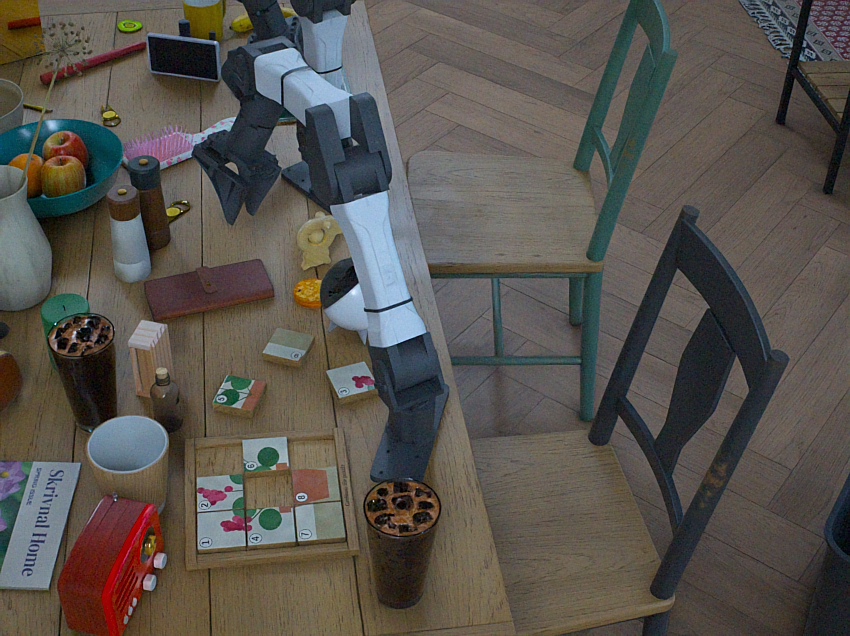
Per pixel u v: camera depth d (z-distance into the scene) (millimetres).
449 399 1783
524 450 2119
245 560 1537
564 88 3966
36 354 1825
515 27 4277
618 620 1876
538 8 4397
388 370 1638
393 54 4099
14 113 2152
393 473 1657
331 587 1523
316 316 1912
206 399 1766
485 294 3157
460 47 4152
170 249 2028
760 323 1677
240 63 1733
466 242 2561
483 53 4125
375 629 1478
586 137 2727
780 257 3321
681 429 1892
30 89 2409
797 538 2575
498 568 1554
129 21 2625
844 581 2102
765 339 1652
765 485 2688
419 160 2789
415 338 1662
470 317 3087
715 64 4132
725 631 2391
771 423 2835
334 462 1676
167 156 2195
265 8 2130
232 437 1693
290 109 1669
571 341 3031
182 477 1651
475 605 1509
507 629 1484
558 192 2711
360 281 1649
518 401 2865
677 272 3254
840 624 2177
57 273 1972
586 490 2053
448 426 1742
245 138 1807
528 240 2574
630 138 2351
